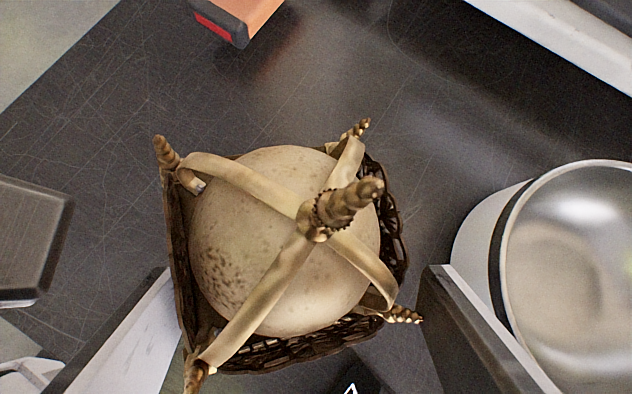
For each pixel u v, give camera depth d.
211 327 0.107
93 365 0.060
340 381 0.281
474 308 0.078
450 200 0.333
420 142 0.347
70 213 0.063
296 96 0.348
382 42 0.375
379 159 0.338
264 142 0.332
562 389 0.260
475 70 0.375
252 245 0.073
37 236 0.058
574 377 0.274
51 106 0.323
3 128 0.314
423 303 0.097
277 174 0.080
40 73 1.304
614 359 0.284
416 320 0.096
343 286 0.079
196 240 0.083
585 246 0.318
